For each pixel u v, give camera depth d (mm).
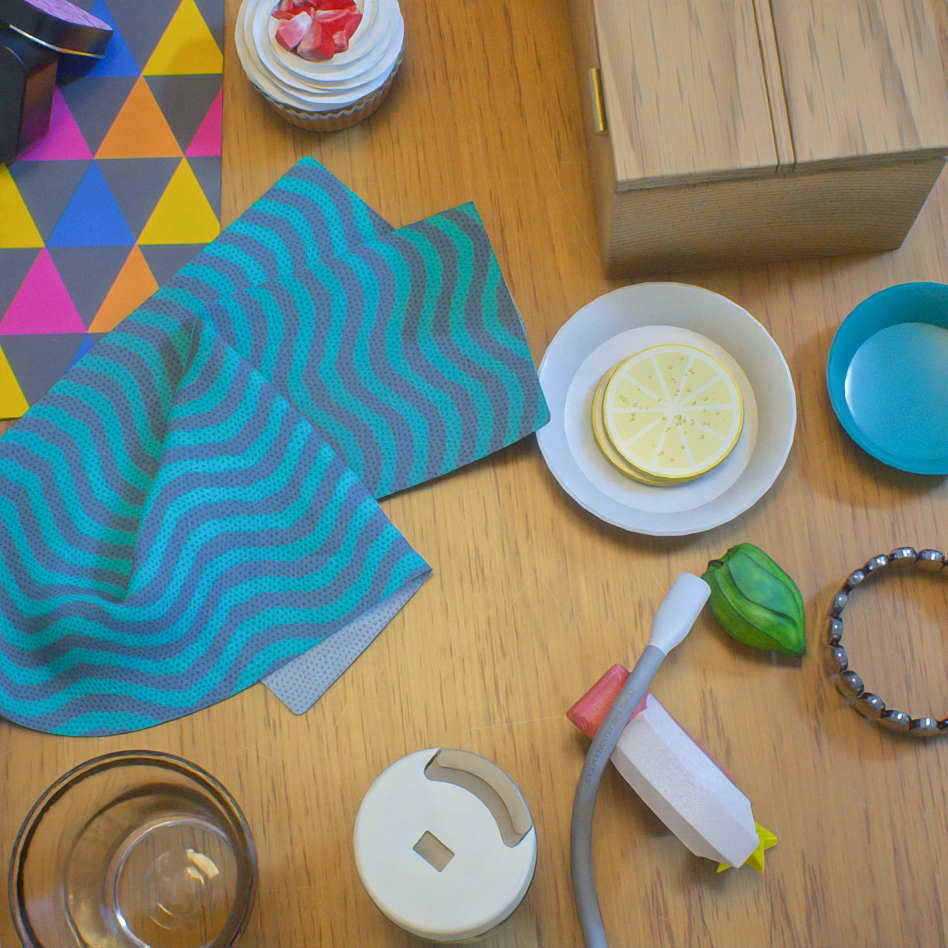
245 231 741
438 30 766
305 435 703
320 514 701
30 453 717
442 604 703
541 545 708
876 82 651
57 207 746
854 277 733
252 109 759
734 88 652
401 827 574
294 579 702
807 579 702
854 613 699
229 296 722
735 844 620
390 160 751
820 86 651
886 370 719
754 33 657
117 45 764
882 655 694
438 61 762
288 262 738
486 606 703
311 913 675
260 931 674
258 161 753
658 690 693
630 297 715
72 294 736
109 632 679
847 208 689
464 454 707
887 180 668
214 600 697
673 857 677
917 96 649
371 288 728
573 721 650
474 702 694
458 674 696
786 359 725
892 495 710
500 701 693
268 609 701
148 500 694
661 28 659
